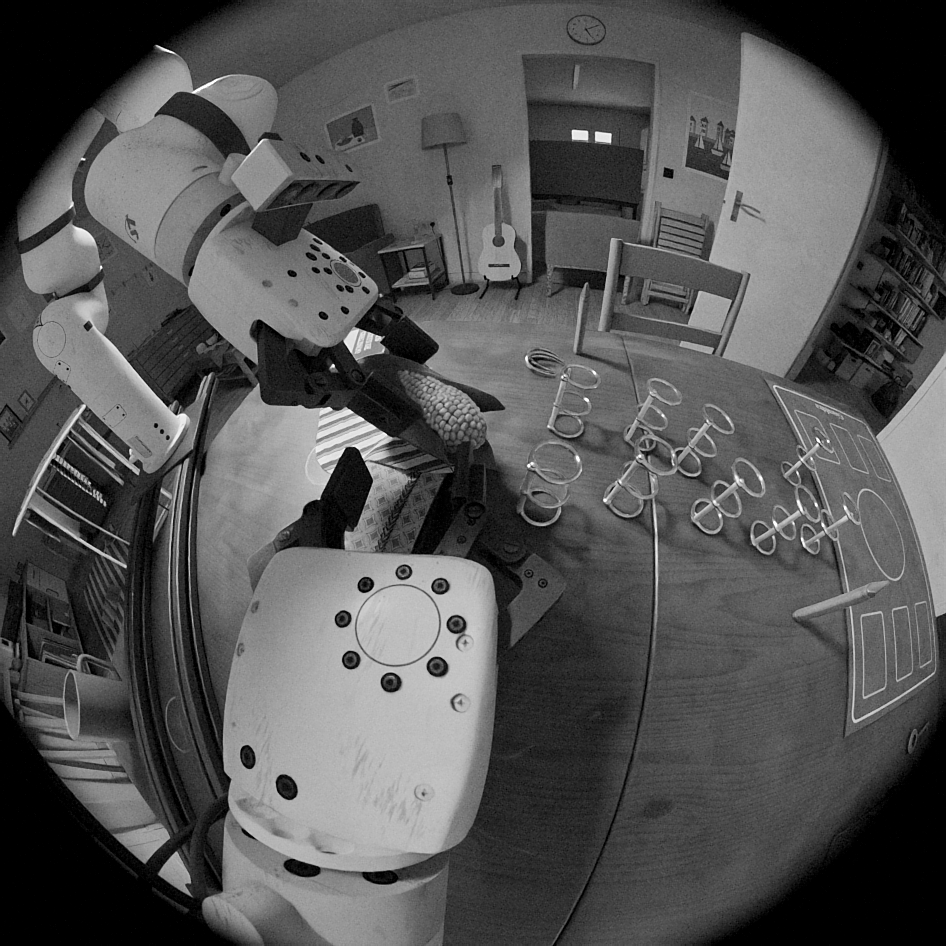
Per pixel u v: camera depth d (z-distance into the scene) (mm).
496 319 1884
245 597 207
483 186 1612
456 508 127
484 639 76
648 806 89
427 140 1131
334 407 149
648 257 445
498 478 257
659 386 308
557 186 2166
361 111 1048
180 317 1730
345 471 141
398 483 219
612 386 313
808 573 153
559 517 229
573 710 145
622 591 188
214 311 97
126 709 91
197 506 278
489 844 89
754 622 148
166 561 199
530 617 92
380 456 239
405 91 919
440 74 795
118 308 1218
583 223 1478
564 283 2243
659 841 66
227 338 112
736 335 1250
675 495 225
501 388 326
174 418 311
